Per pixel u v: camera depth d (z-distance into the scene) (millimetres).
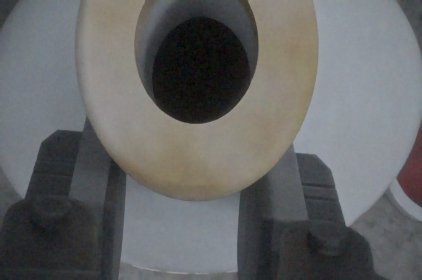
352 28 190
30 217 133
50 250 127
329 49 186
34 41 192
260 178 152
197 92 338
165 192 147
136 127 147
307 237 136
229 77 338
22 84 193
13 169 199
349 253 134
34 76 191
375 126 192
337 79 186
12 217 133
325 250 133
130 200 187
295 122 147
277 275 136
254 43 160
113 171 149
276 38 147
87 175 147
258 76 147
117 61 147
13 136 196
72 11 189
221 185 146
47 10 193
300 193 150
